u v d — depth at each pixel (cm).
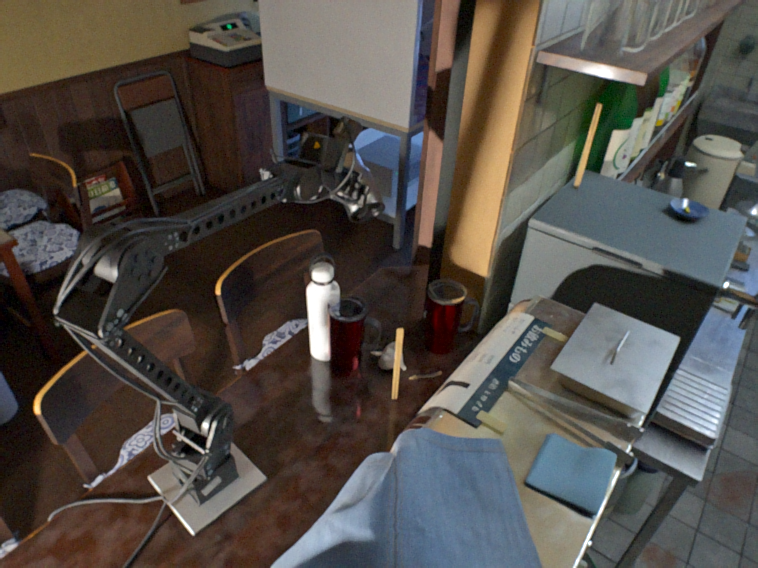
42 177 254.8
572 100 129.9
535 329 99.9
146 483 103.8
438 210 136.4
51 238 252.4
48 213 266.9
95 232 66.7
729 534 199.2
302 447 111.6
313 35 297.5
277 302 297.1
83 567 90.8
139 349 74.4
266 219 365.5
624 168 156.7
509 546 67.6
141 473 105.4
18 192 289.9
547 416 84.5
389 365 127.1
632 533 198.7
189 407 89.3
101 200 327.2
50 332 272.1
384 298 151.1
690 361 154.0
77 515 98.1
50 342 245.2
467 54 112.2
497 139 112.4
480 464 76.9
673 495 130.2
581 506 71.5
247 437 113.1
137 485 103.4
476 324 140.9
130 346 72.6
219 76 338.1
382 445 112.7
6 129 283.0
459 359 133.3
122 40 313.8
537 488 74.0
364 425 116.6
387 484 67.9
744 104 348.7
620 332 95.0
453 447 78.8
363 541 63.3
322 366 129.9
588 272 118.9
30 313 232.0
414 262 183.7
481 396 86.7
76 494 203.2
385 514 64.9
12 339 267.1
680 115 208.2
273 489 103.8
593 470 74.5
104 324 64.1
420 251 179.6
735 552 194.0
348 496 74.2
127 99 325.9
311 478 106.0
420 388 125.4
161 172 371.3
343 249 340.2
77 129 313.4
